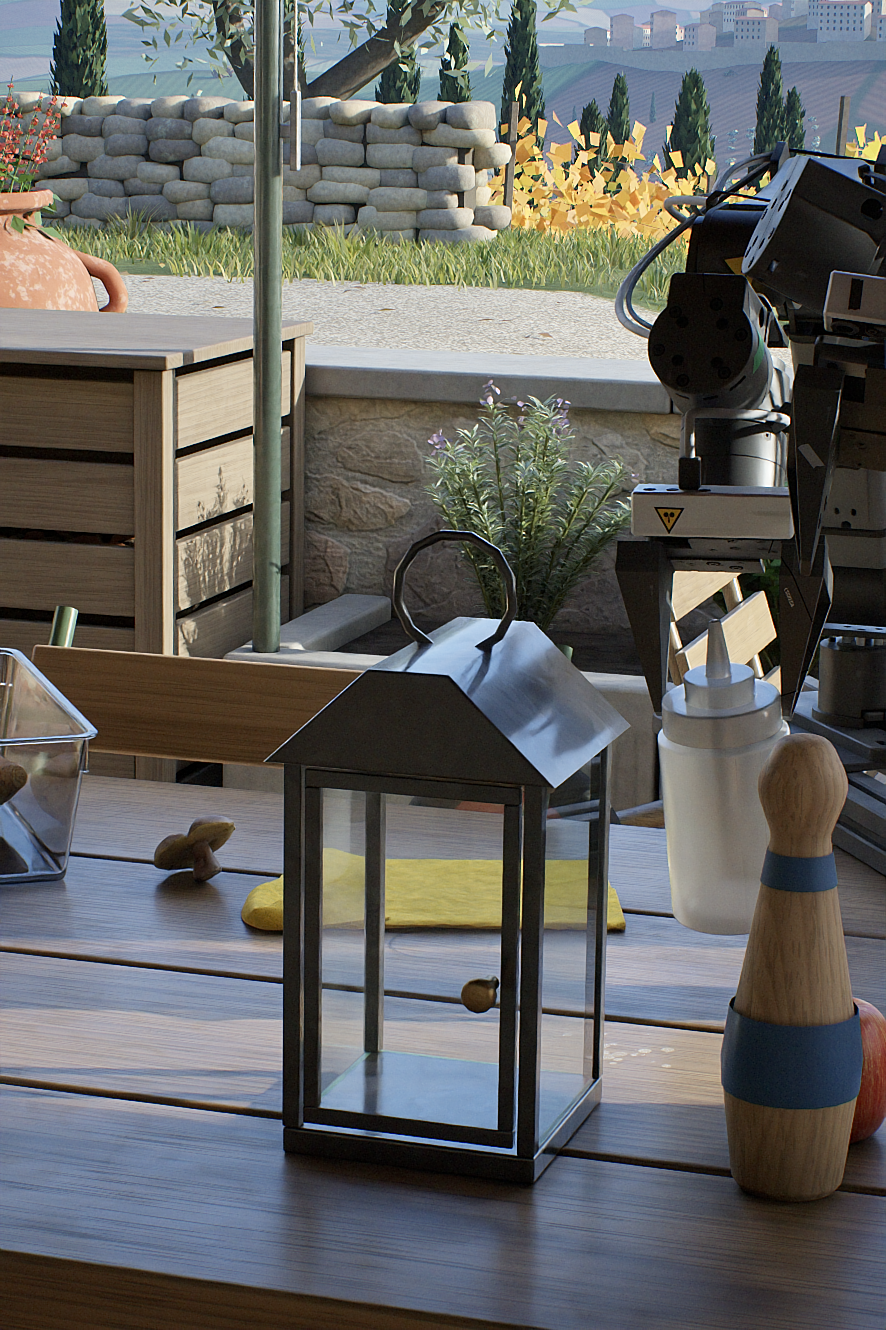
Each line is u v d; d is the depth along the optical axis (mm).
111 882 1999
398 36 22419
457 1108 1546
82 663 2360
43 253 6592
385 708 1450
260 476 4710
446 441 4857
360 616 5114
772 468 1767
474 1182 1485
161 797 2222
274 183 4622
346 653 4769
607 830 1568
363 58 22477
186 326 5081
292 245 18699
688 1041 1699
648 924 1922
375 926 1614
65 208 19825
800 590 1735
